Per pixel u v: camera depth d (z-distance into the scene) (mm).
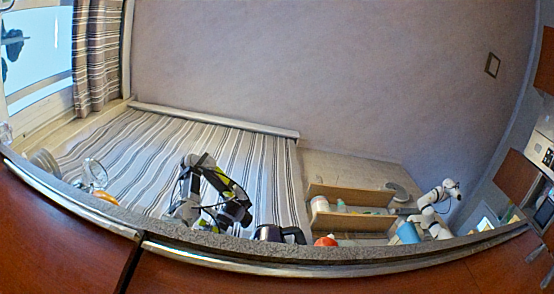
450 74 1909
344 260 415
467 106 2081
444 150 2364
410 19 1677
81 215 292
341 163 2072
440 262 406
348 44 1813
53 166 467
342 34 1773
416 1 1589
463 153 2407
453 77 1923
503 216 1989
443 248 453
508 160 1846
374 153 2322
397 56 1850
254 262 397
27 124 746
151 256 333
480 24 1604
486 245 449
